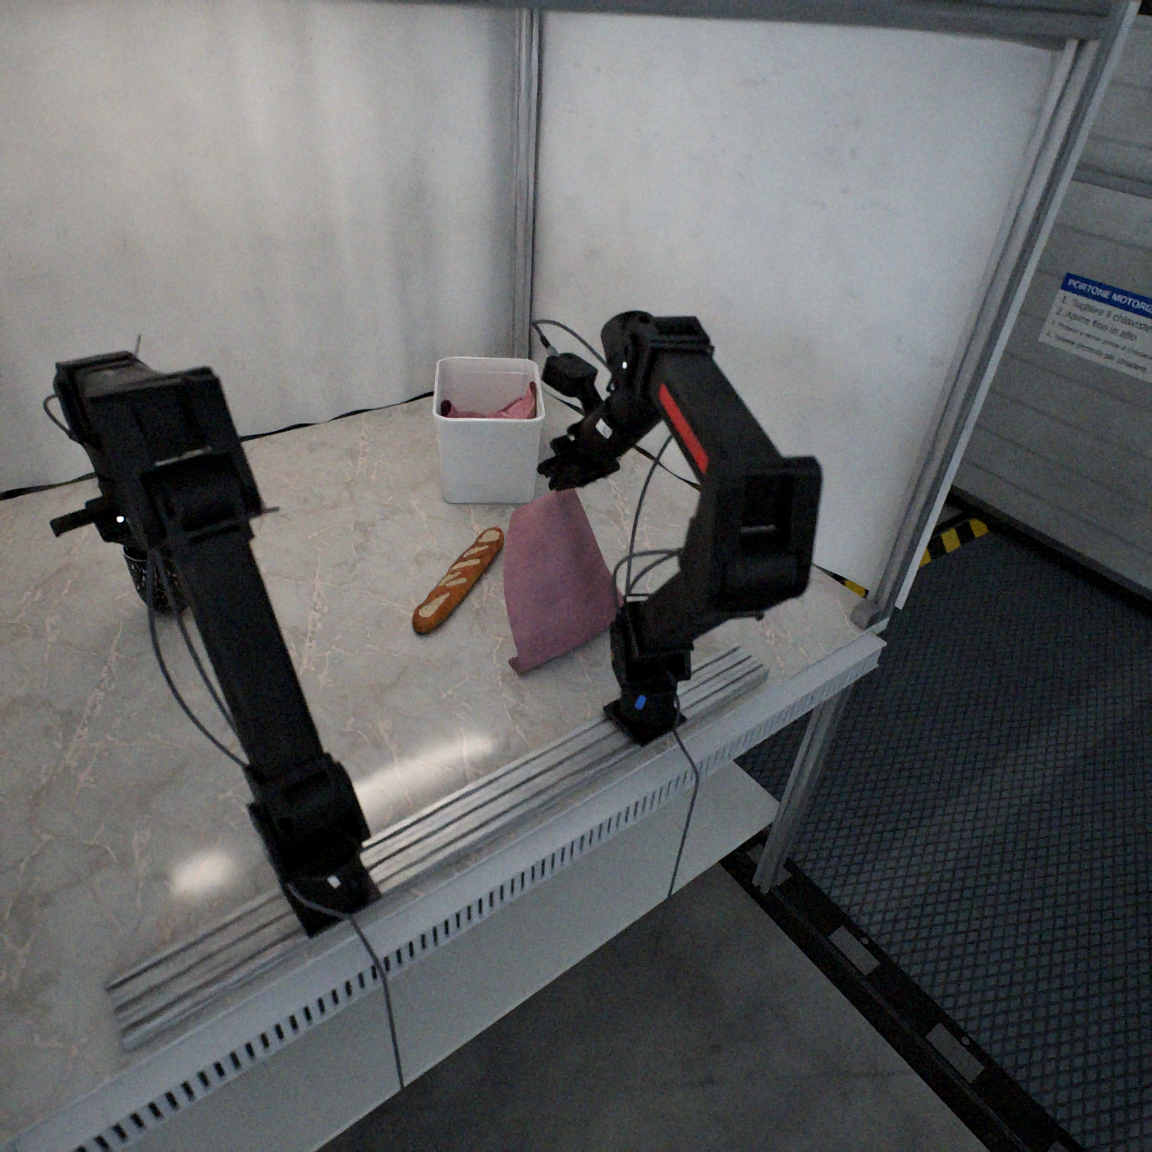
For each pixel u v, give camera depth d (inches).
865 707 79.58
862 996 56.88
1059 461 97.77
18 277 43.34
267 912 28.41
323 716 36.72
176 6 41.40
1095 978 59.17
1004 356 99.08
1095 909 63.70
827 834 67.47
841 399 43.61
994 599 95.34
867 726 77.58
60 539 45.45
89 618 40.58
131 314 47.52
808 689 40.66
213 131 45.15
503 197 58.62
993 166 34.09
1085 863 67.05
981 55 32.82
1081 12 26.89
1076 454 95.91
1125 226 84.52
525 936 49.12
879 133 37.31
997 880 65.14
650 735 35.93
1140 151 83.33
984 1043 54.92
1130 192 83.14
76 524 34.23
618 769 35.63
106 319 47.06
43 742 34.37
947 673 84.42
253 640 24.67
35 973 26.92
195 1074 25.13
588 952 48.74
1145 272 84.40
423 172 54.16
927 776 73.21
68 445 49.23
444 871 31.08
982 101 33.41
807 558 24.37
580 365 34.76
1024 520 103.71
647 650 33.16
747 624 44.12
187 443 24.04
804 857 65.55
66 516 33.93
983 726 78.72
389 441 56.98
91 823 31.51
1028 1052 54.66
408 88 50.60
